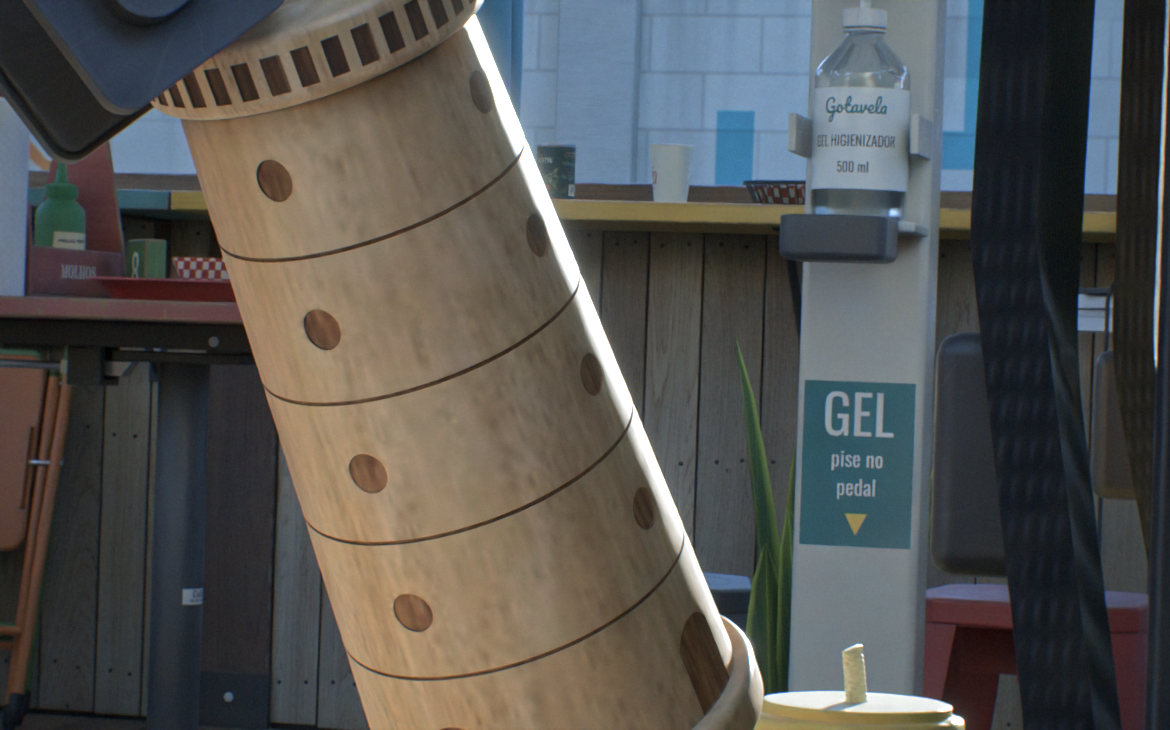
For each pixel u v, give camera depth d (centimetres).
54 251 385.2
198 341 365.9
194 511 372.8
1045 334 38.4
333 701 575.9
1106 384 64.0
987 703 368.7
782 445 557.3
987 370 38.4
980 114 39.3
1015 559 37.4
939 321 551.1
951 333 550.7
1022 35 39.3
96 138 50.2
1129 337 62.3
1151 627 32.1
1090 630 38.4
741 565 558.9
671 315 562.0
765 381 558.1
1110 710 40.3
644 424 563.1
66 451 587.9
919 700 60.6
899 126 245.3
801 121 247.3
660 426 562.4
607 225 541.3
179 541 372.1
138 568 584.5
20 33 50.0
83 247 399.4
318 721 576.5
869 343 251.8
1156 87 61.6
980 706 369.0
